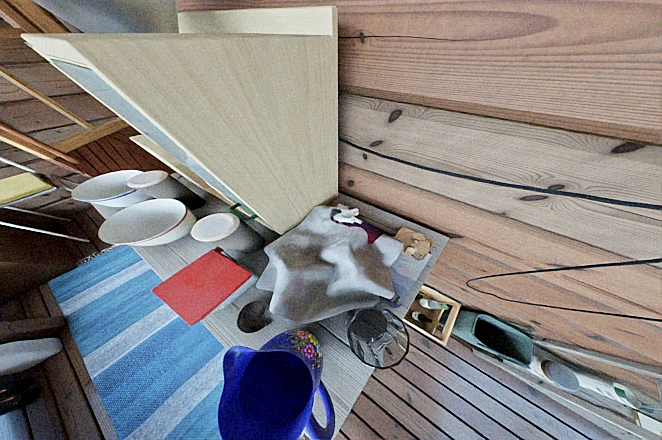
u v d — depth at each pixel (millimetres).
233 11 198
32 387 726
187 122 130
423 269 331
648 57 116
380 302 290
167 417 669
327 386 222
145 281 1025
